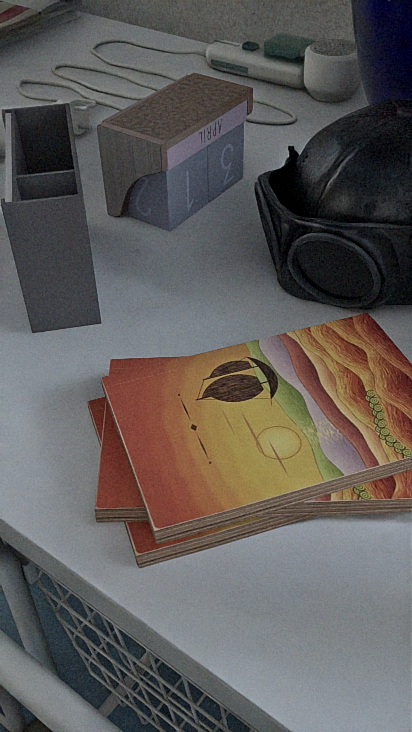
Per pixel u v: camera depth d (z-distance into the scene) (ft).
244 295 1.968
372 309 1.910
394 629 1.264
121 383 1.584
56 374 1.757
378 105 1.915
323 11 3.787
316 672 1.212
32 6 3.507
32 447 1.588
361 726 1.149
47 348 1.828
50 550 1.396
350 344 1.659
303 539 1.400
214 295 1.971
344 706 1.172
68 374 1.756
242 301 1.949
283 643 1.250
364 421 1.483
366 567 1.353
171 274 2.048
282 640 1.254
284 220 1.836
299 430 1.469
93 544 1.404
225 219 2.253
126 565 1.368
